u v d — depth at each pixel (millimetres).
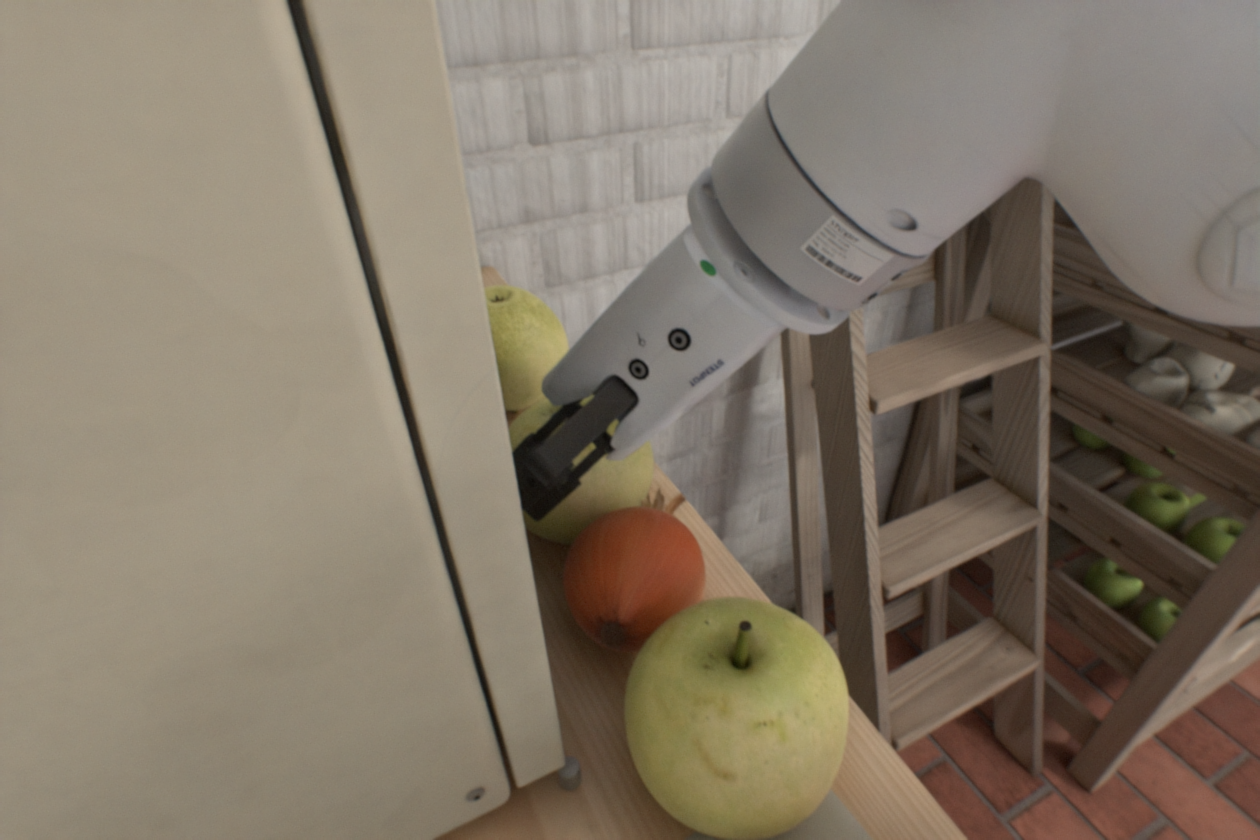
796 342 869
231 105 101
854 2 177
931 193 182
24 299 102
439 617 179
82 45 90
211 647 151
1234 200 160
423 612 175
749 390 980
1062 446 1150
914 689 989
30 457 114
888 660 1297
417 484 155
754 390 985
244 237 111
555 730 239
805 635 237
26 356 106
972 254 998
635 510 304
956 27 157
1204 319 188
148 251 106
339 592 159
